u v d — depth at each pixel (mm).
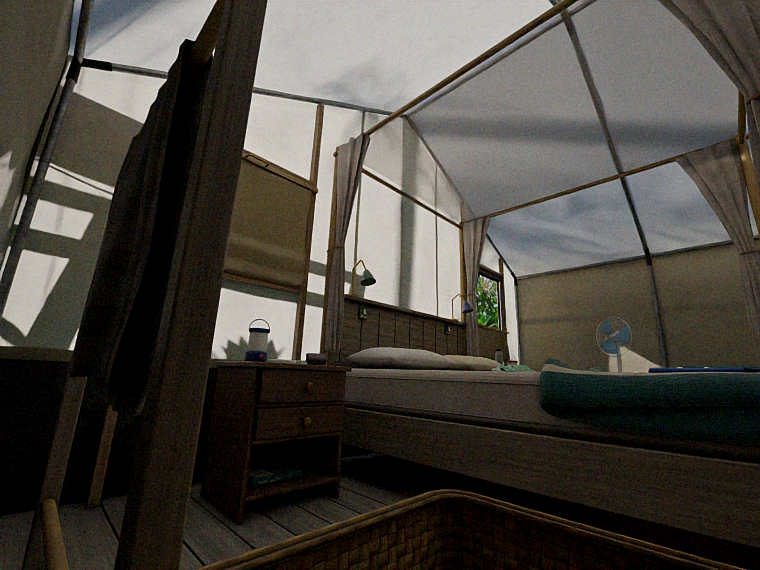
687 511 869
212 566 192
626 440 1018
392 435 1589
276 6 1544
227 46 344
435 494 331
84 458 1330
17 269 1275
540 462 1133
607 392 1050
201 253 297
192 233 294
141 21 1428
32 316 1284
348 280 2438
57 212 1379
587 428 1089
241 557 203
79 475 1322
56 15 992
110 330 481
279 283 1989
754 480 801
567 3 1388
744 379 872
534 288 4263
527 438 1177
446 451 1381
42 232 1338
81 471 1318
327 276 2171
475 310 3177
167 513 252
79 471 1314
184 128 589
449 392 1466
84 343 478
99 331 484
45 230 1345
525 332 4232
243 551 1023
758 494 792
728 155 2117
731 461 837
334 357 2124
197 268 293
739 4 971
